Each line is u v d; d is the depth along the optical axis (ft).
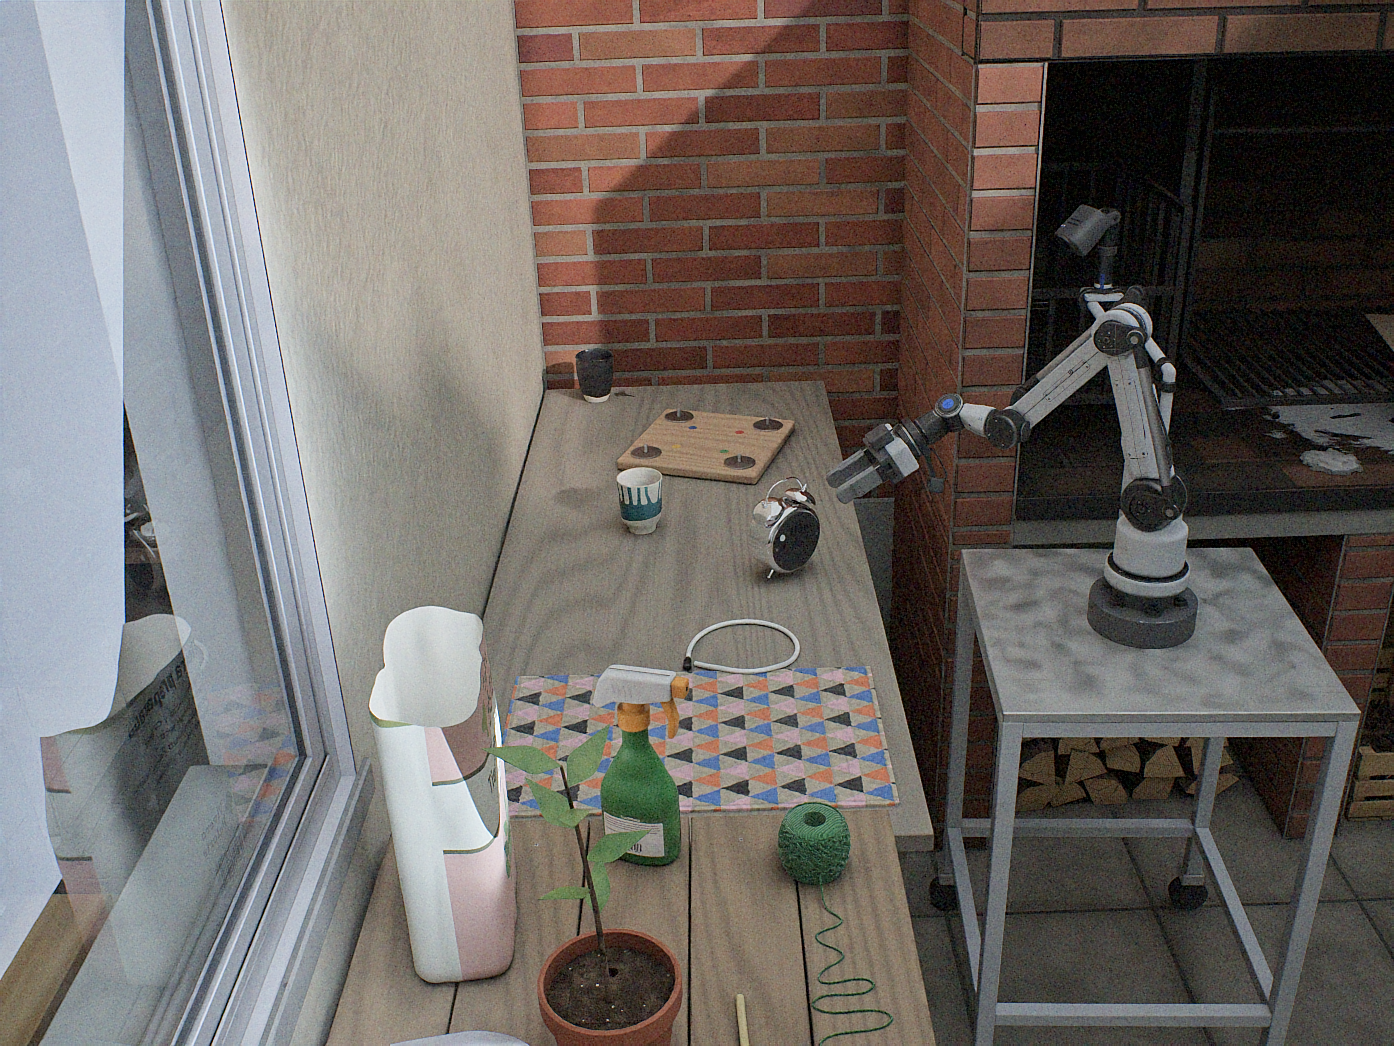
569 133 9.228
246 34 3.645
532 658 6.545
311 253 4.196
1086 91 8.901
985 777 8.703
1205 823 8.063
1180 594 6.607
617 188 9.387
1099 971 7.960
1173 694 6.096
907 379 9.477
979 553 7.387
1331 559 8.129
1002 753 6.117
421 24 5.955
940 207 7.900
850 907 4.360
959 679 7.710
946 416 6.897
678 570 7.297
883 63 9.015
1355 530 7.913
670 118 9.174
